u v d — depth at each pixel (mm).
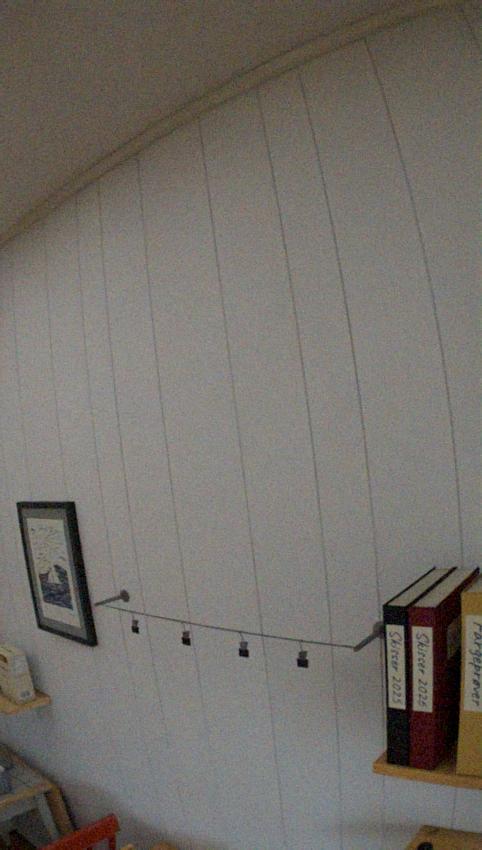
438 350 818
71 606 1508
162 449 1230
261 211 1009
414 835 865
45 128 1076
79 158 1252
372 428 904
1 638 1908
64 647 1598
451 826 814
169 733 1313
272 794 1102
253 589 1094
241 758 1155
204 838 1276
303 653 917
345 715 968
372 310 885
